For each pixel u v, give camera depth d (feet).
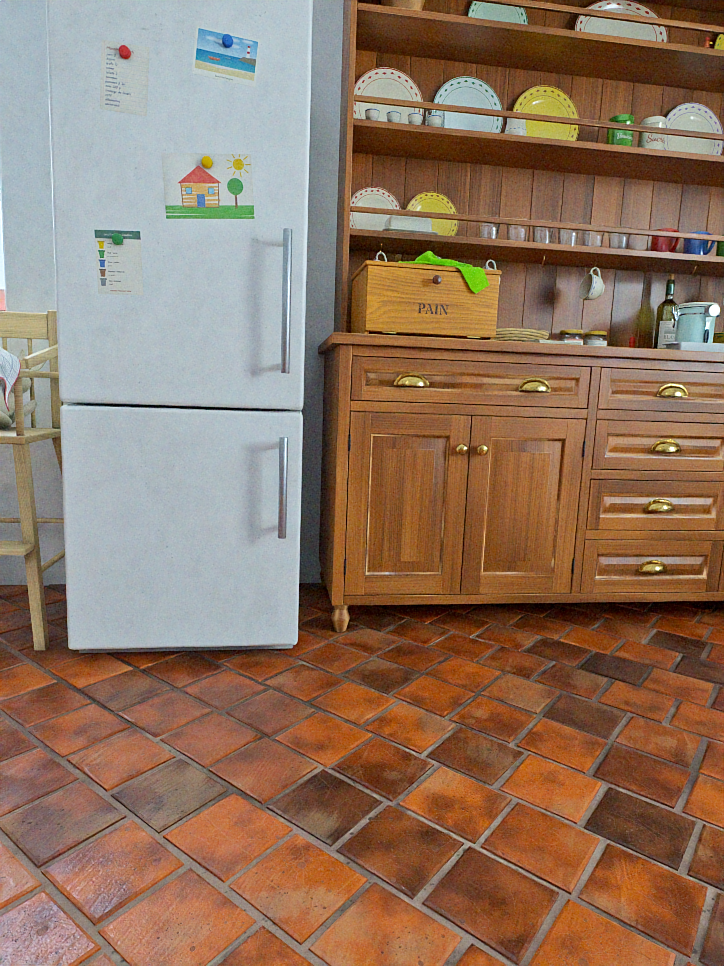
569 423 6.189
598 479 6.373
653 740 4.440
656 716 4.780
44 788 3.664
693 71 7.099
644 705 4.949
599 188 7.536
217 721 4.468
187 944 2.673
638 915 2.909
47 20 4.526
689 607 7.431
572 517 6.350
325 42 6.897
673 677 5.479
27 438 5.609
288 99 4.827
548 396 6.115
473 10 6.969
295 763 3.996
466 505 6.174
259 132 4.834
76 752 4.058
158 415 5.054
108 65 4.618
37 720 4.399
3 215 6.720
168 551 5.235
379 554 6.128
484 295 5.979
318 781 3.825
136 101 4.680
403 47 6.831
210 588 5.334
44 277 6.864
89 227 4.769
